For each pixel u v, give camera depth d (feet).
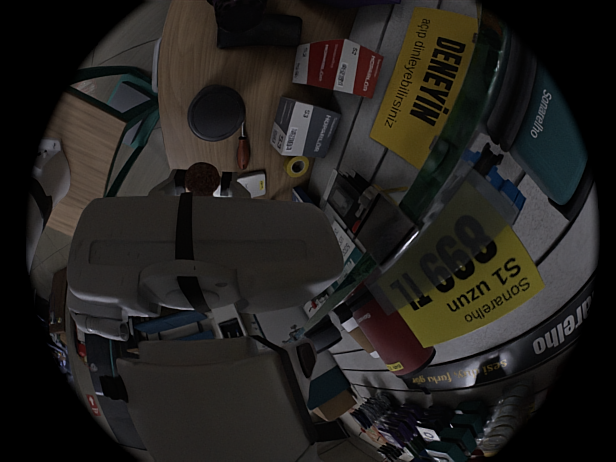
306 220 0.412
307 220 0.414
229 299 0.305
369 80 0.633
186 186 0.383
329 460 2.345
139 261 0.191
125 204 0.214
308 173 1.588
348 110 0.977
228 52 0.515
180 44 0.314
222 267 0.235
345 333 1.828
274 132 1.056
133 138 1.464
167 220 0.253
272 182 1.453
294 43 0.605
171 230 0.247
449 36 0.222
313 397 1.943
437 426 0.484
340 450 2.848
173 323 4.958
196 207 0.300
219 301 0.300
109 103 0.776
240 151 1.016
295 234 0.371
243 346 0.188
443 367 0.720
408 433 0.667
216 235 0.287
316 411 2.147
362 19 0.488
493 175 0.214
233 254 0.289
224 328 5.681
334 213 1.454
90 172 0.435
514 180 0.344
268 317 2.752
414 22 0.289
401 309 0.228
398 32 0.410
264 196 1.523
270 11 0.372
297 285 0.267
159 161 2.586
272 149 1.207
